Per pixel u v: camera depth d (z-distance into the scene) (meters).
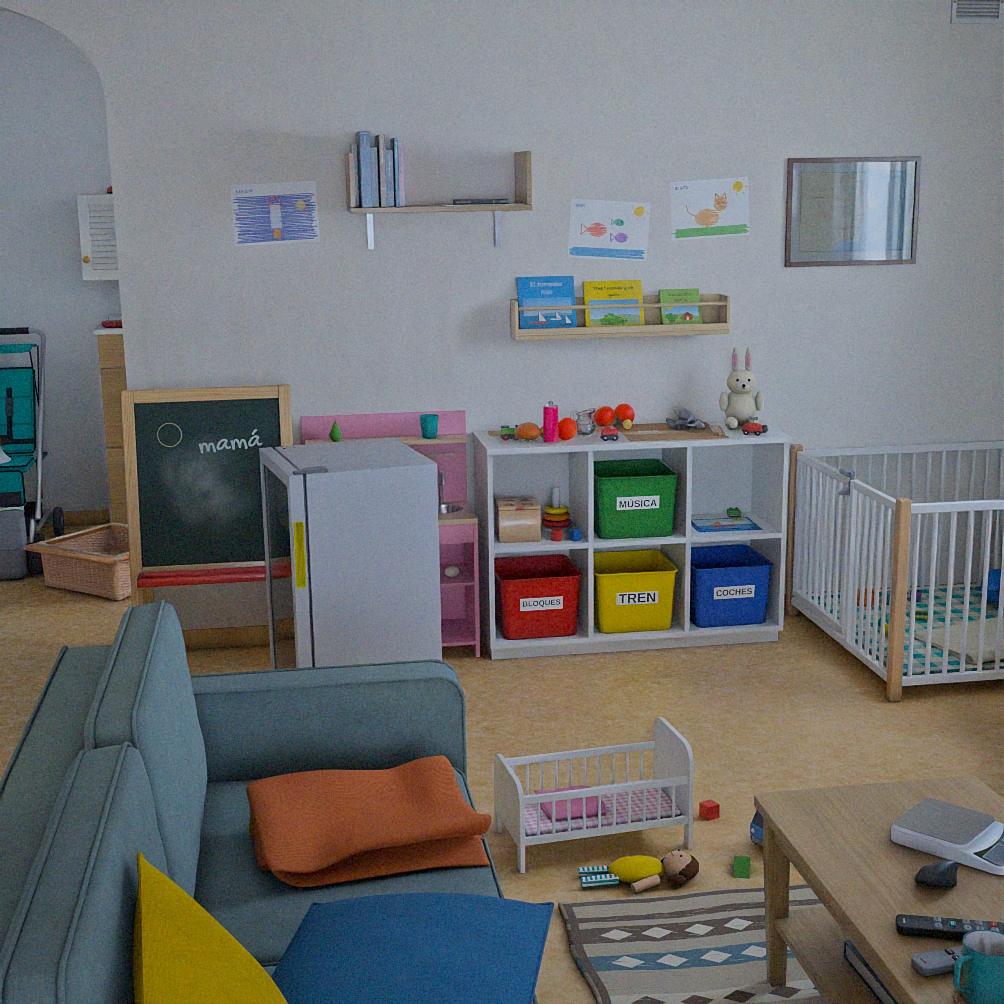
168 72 4.845
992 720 4.503
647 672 4.980
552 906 2.385
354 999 2.066
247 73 4.886
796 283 5.357
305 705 3.164
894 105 5.266
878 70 5.228
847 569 4.982
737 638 5.269
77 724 2.579
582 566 5.190
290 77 4.911
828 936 2.926
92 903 1.744
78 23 4.767
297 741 3.162
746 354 5.236
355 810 2.807
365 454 4.453
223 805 2.990
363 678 3.205
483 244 5.141
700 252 5.273
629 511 5.089
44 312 6.986
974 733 4.401
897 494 5.562
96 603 5.888
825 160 5.254
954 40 5.248
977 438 5.613
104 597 5.971
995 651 4.784
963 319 5.494
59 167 6.849
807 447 5.509
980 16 5.238
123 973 1.754
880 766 4.167
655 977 3.067
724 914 3.322
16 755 2.442
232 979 1.772
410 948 2.146
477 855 2.758
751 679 4.897
